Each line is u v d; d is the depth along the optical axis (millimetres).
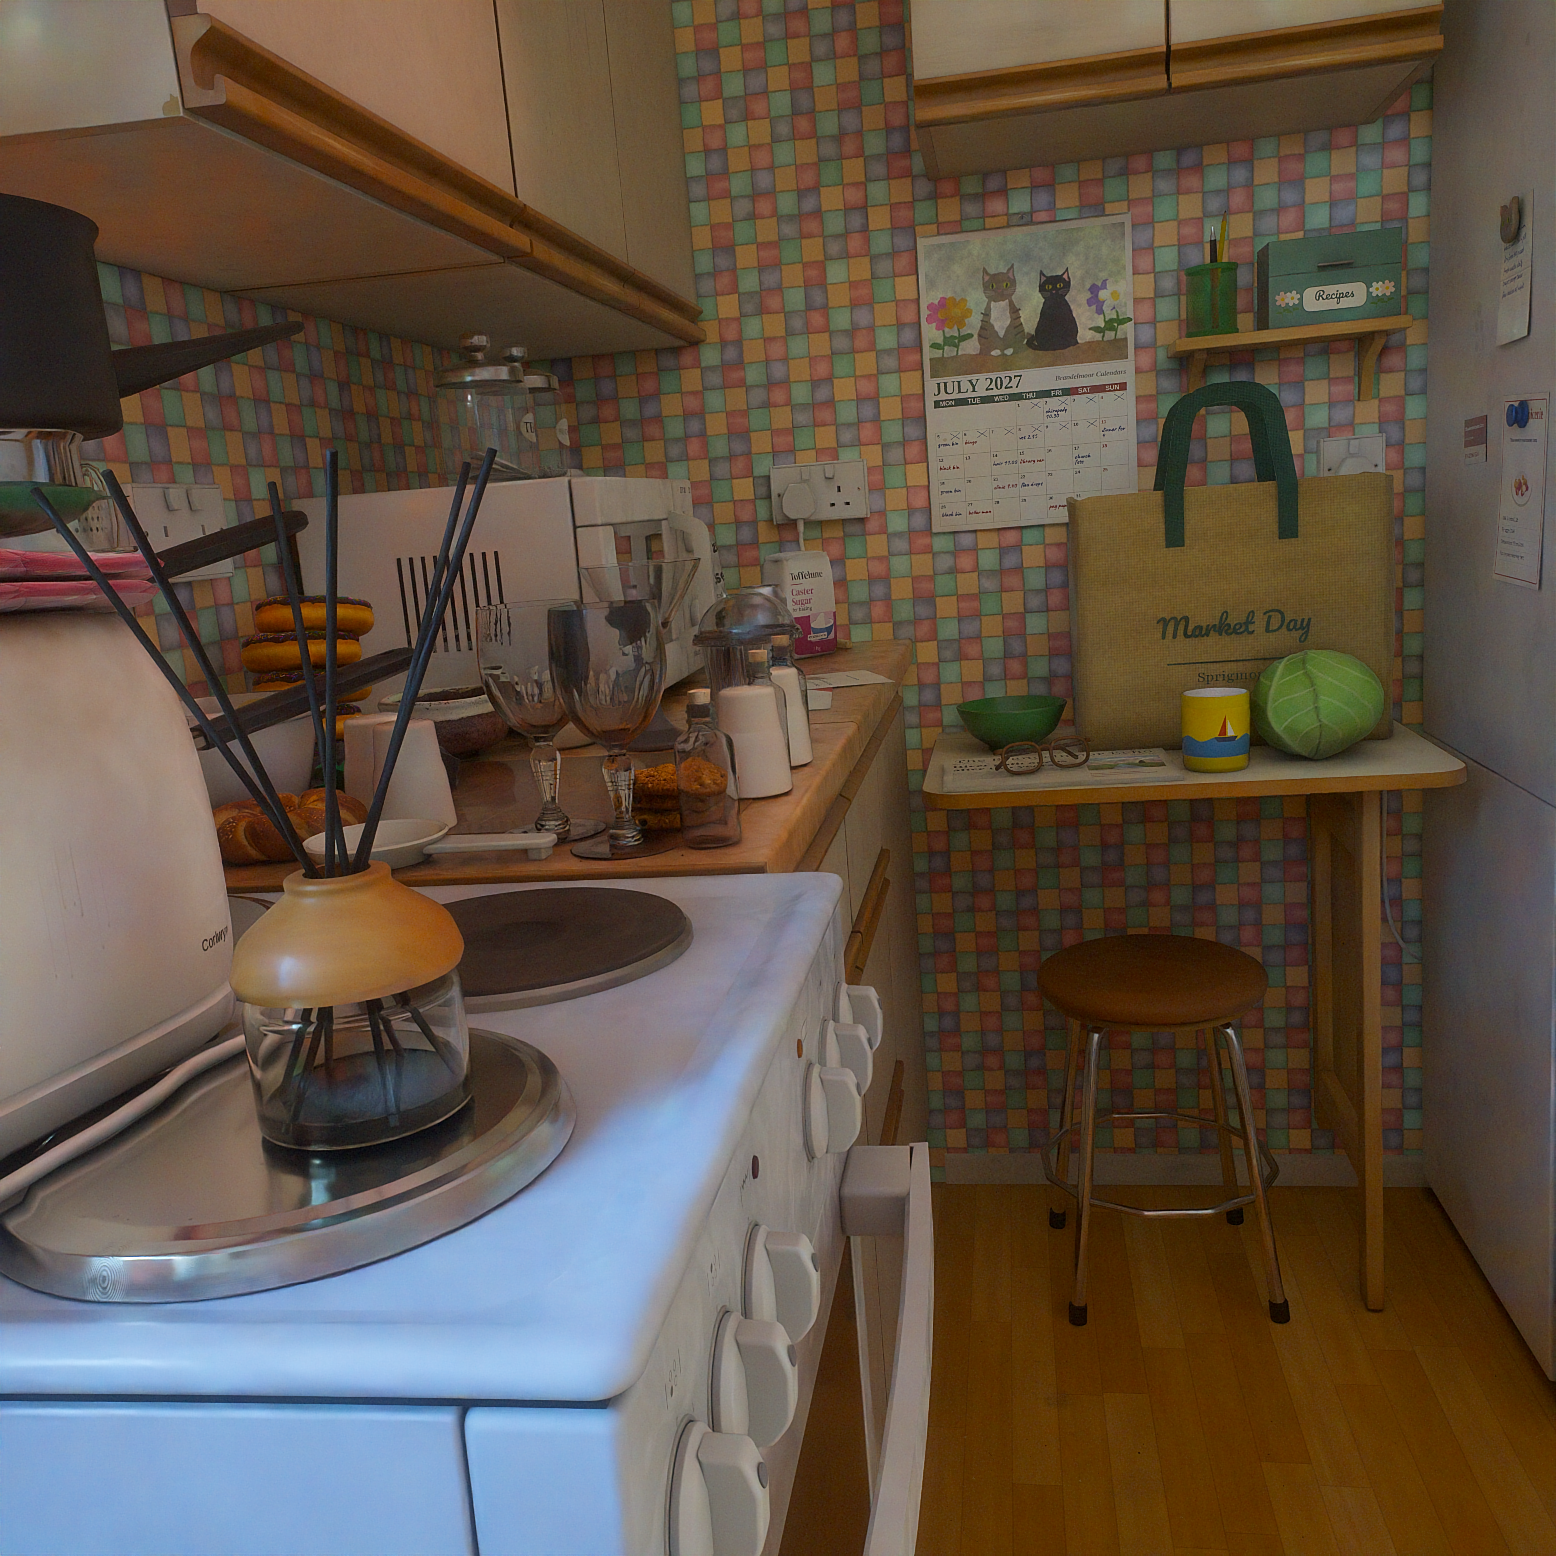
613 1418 380
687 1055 596
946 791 1796
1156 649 1917
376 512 1475
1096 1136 2335
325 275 1385
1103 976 1949
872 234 2115
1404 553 2088
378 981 478
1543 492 1586
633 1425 388
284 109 916
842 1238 822
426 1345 389
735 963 712
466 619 1482
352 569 1491
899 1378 637
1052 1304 2014
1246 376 2074
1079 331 2089
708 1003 657
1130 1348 1901
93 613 579
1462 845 1934
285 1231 443
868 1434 893
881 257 2119
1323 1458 1670
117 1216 457
